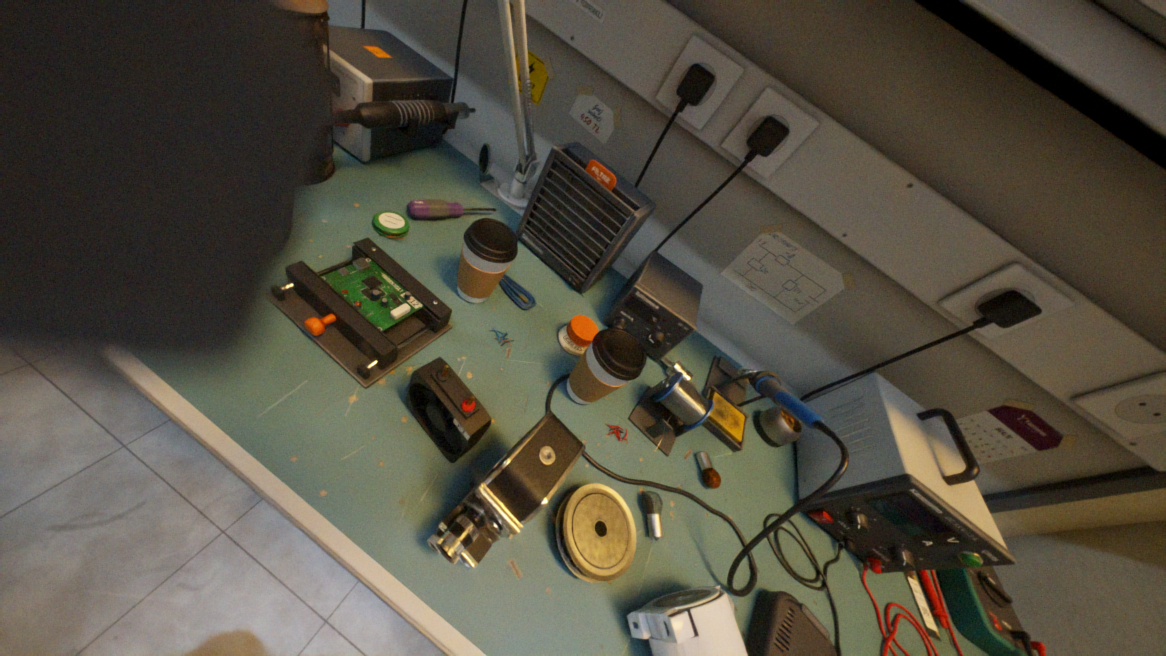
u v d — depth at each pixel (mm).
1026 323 443
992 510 617
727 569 385
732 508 439
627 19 471
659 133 555
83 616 670
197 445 888
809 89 449
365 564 262
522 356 443
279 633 760
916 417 492
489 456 348
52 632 646
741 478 477
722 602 282
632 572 339
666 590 343
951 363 539
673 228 625
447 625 261
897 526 418
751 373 496
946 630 457
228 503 848
